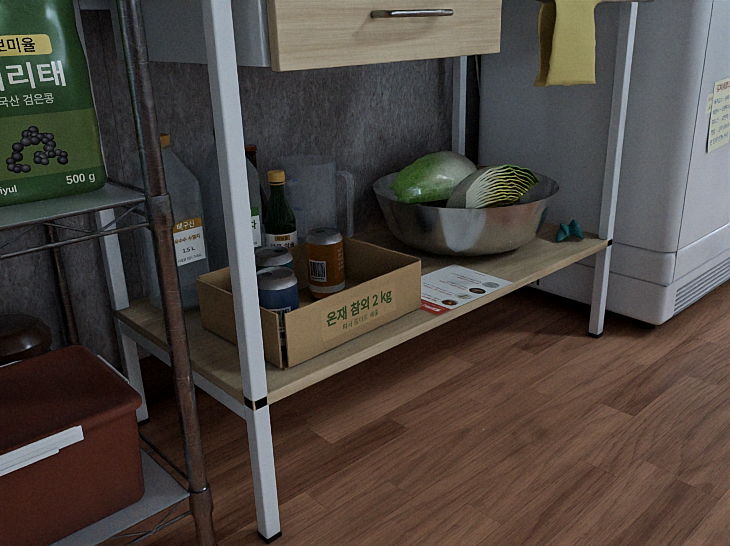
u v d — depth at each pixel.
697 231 1.548
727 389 1.347
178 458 1.181
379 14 0.836
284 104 1.409
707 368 1.428
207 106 1.290
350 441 1.215
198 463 0.896
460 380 1.408
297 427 1.261
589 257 1.627
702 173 1.484
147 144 0.741
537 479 1.102
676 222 1.463
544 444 1.191
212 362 0.998
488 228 1.304
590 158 1.556
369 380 1.418
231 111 0.766
